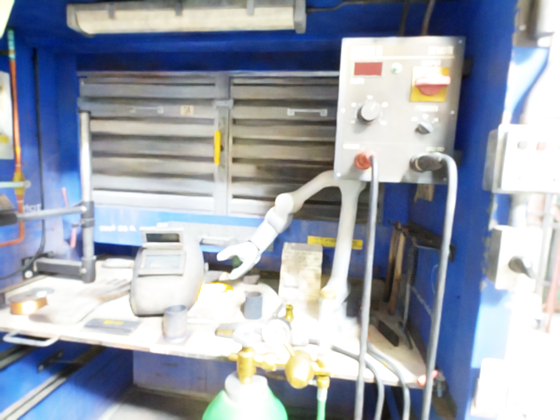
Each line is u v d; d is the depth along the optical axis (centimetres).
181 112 119.6
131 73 119.9
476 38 65.8
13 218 88.4
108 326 87.0
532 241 50.3
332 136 112.2
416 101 67.3
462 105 70.8
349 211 90.2
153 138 126.8
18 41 108.7
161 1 79.6
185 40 101.5
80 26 85.3
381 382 71.1
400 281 95.7
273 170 116.7
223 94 115.1
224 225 120.5
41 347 125.5
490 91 57.8
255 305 96.0
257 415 58.3
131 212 125.8
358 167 70.0
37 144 118.2
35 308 95.1
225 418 58.1
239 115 116.4
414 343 85.7
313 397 173.7
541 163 47.6
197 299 106.0
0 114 95.6
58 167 128.0
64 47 111.0
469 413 59.4
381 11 81.1
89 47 109.9
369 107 66.3
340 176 71.6
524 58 51.3
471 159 64.6
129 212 125.9
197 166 121.1
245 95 115.2
